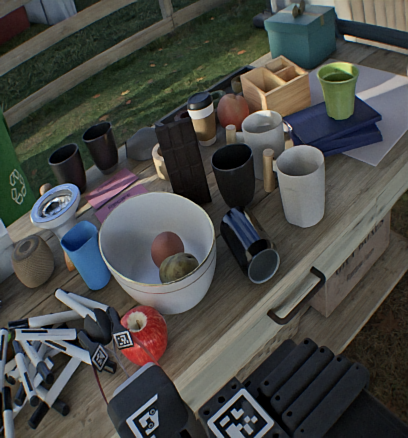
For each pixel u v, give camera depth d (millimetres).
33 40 3586
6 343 650
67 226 855
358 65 1130
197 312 660
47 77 4694
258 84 1056
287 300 759
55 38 3710
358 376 229
